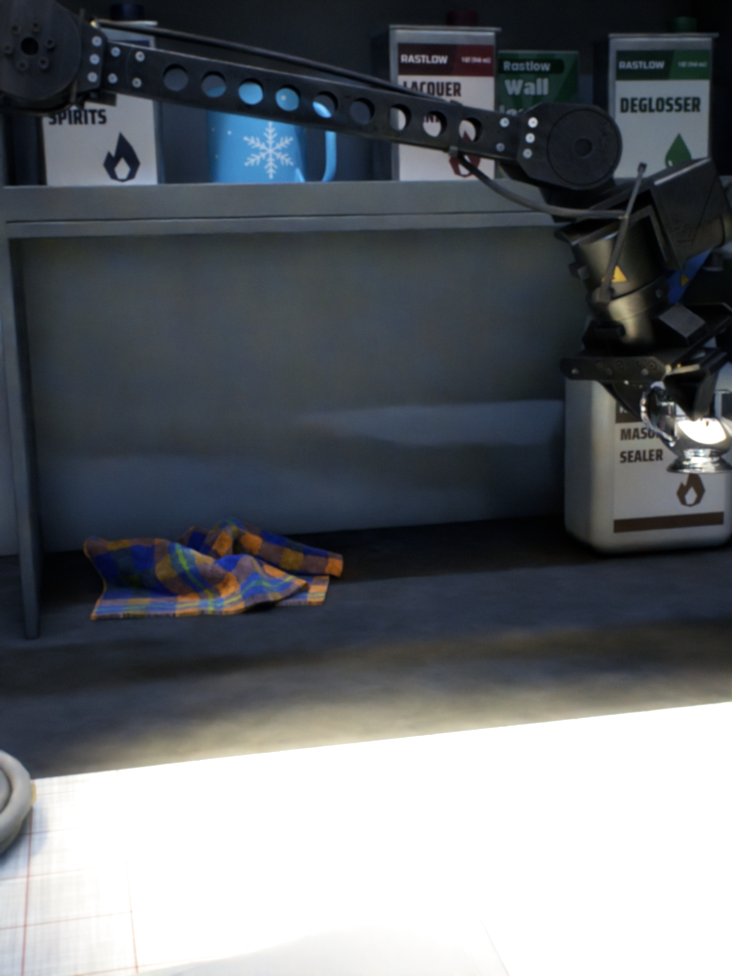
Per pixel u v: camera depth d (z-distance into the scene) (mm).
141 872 738
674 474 1402
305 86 927
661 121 1357
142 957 651
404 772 865
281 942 545
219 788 847
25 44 887
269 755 898
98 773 875
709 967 631
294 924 679
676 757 880
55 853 763
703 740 907
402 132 942
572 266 994
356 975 522
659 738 913
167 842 773
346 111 934
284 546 1351
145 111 1207
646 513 1403
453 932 533
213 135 1227
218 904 701
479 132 978
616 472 1386
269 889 716
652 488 1399
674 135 1362
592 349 1053
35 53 889
